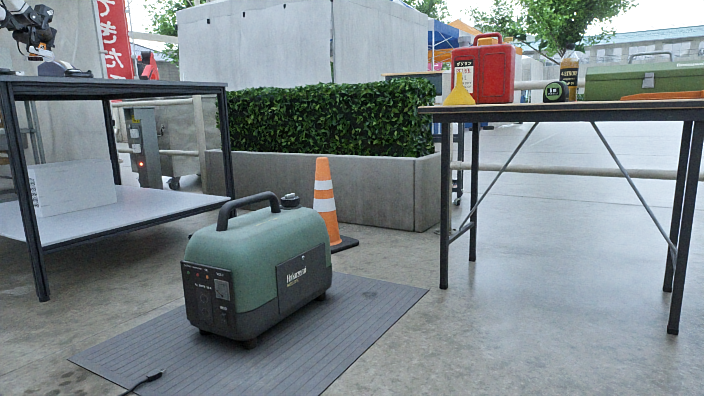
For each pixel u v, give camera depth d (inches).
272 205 60.75
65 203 88.28
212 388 45.85
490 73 68.70
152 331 58.16
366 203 105.02
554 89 56.33
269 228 54.79
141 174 134.29
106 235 76.20
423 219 98.78
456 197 123.65
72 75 89.91
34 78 64.65
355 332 56.28
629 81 57.99
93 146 143.02
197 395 44.76
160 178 136.36
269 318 53.78
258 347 53.45
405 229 100.86
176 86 85.08
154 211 87.37
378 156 101.95
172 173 158.91
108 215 85.17
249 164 122.76
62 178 87.42
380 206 103.15
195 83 88.19
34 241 67.09
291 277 56.63
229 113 126.74
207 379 47.37
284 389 45.28
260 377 47.43
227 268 50.03
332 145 110.58
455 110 61.09
